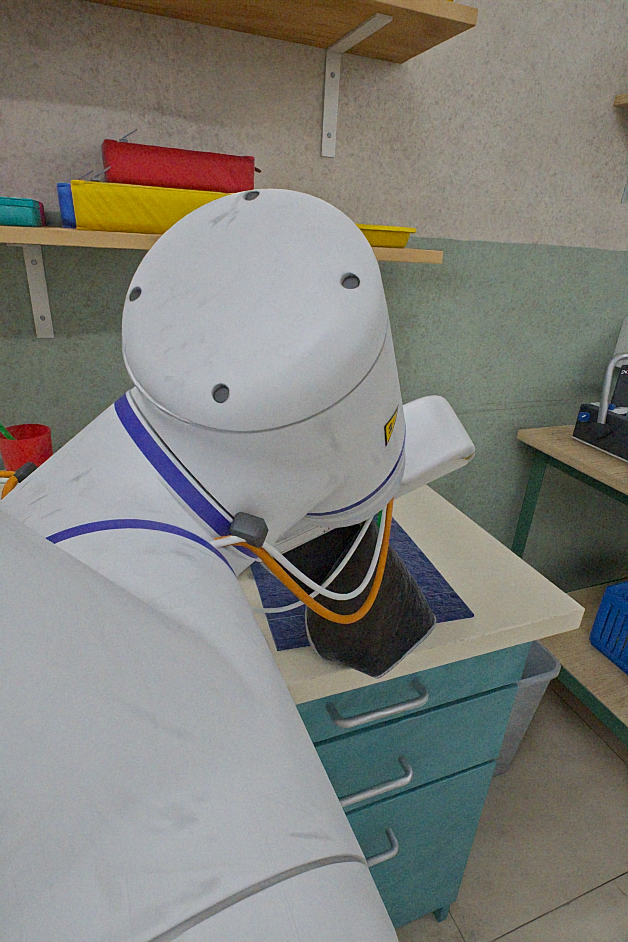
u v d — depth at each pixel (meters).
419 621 0.518
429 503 0.846
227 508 0.214
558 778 1.253
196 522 0.206
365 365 0.183
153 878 0.083
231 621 0.158
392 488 0.330
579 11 0.926
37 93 0.709
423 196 0.959
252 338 0.175
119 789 0.086
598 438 1.139
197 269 0.189
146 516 0.194
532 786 1.230
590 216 1.107
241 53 0.773
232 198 0.196
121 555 0.166
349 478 0.251
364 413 0.207
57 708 0.082
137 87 0.745
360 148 0.886
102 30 0.707
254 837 0.095
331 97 0.835
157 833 0.088
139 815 0.087
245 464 0.207
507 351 1.172
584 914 0.999
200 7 0.686
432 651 0.547
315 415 0.182
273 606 0.584
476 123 0.940
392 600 0.502
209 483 0.209
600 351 1.273
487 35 0.887
